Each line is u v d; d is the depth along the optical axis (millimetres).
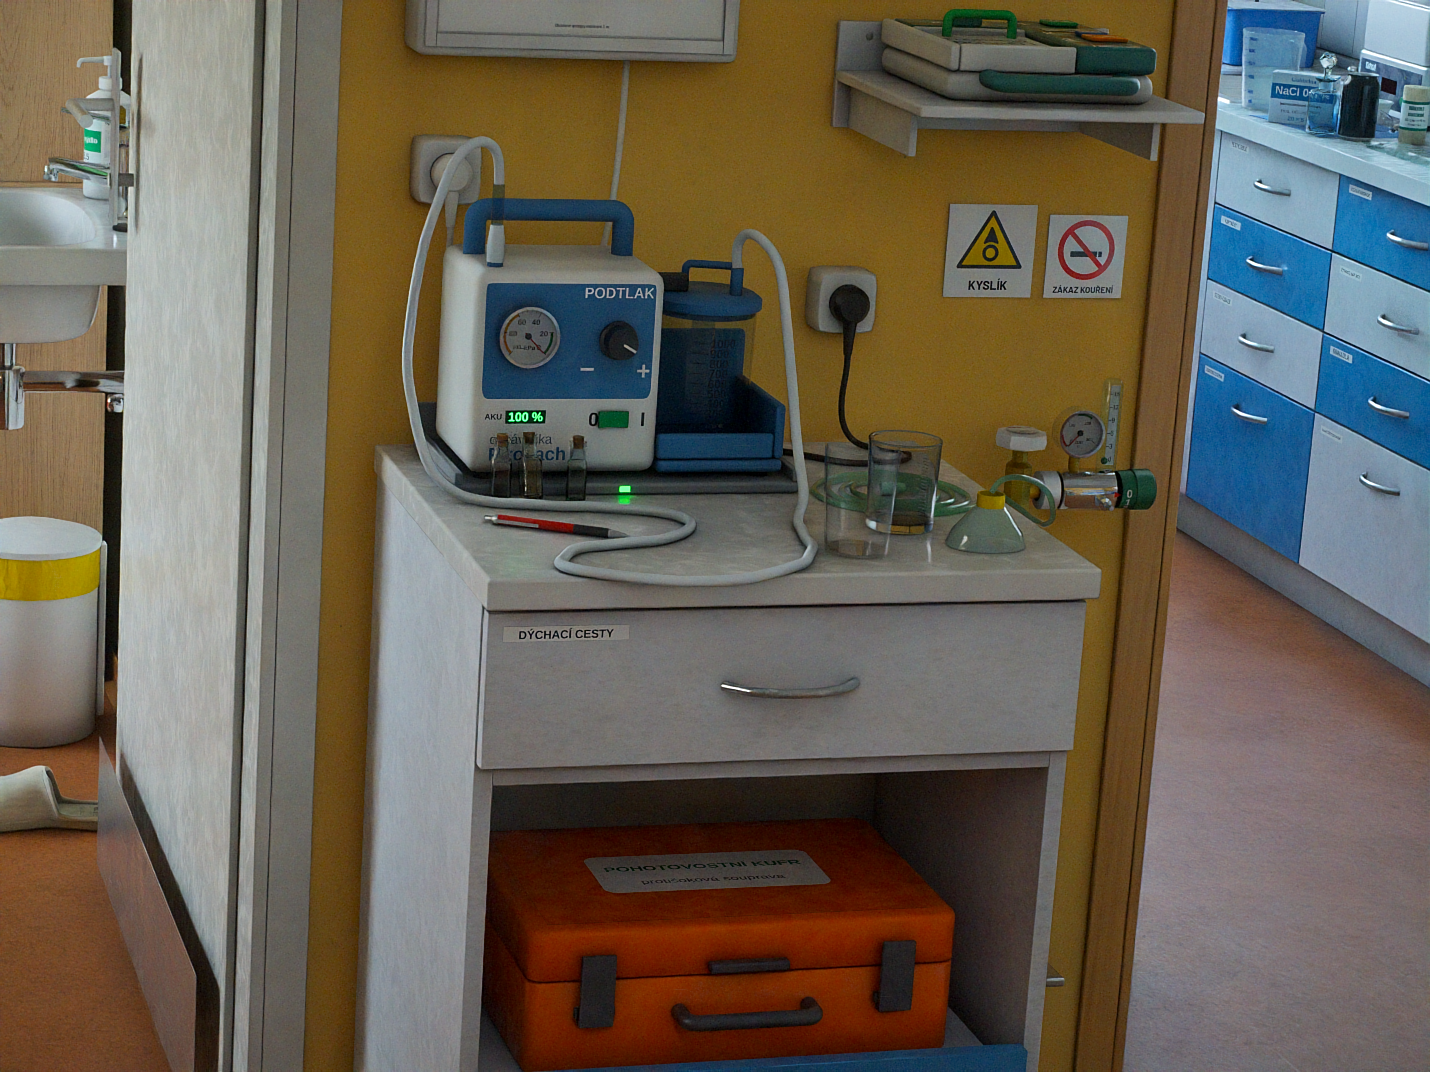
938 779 3669
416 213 3591
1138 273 3837
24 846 4878
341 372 3612
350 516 3654
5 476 5481
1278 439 6479
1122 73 3512
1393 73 6580
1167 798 5397
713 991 3398
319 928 3762
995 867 3518
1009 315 3807
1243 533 6763
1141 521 3902
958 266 3772
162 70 4279
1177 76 3777
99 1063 4184
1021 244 3786
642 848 3576
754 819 3828
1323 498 6309
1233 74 7176
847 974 3435
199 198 4013
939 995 3470
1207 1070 4376
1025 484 3732
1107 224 3808
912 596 3256
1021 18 3723
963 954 3606
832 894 3481
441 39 3477
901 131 3529
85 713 5332
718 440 3490
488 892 3492
